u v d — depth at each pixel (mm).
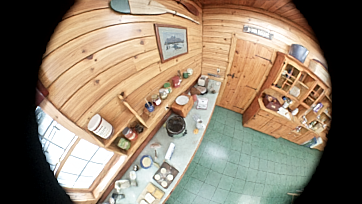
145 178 567
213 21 952
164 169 638
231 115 2103
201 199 758
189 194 859
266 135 1407
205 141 1665
